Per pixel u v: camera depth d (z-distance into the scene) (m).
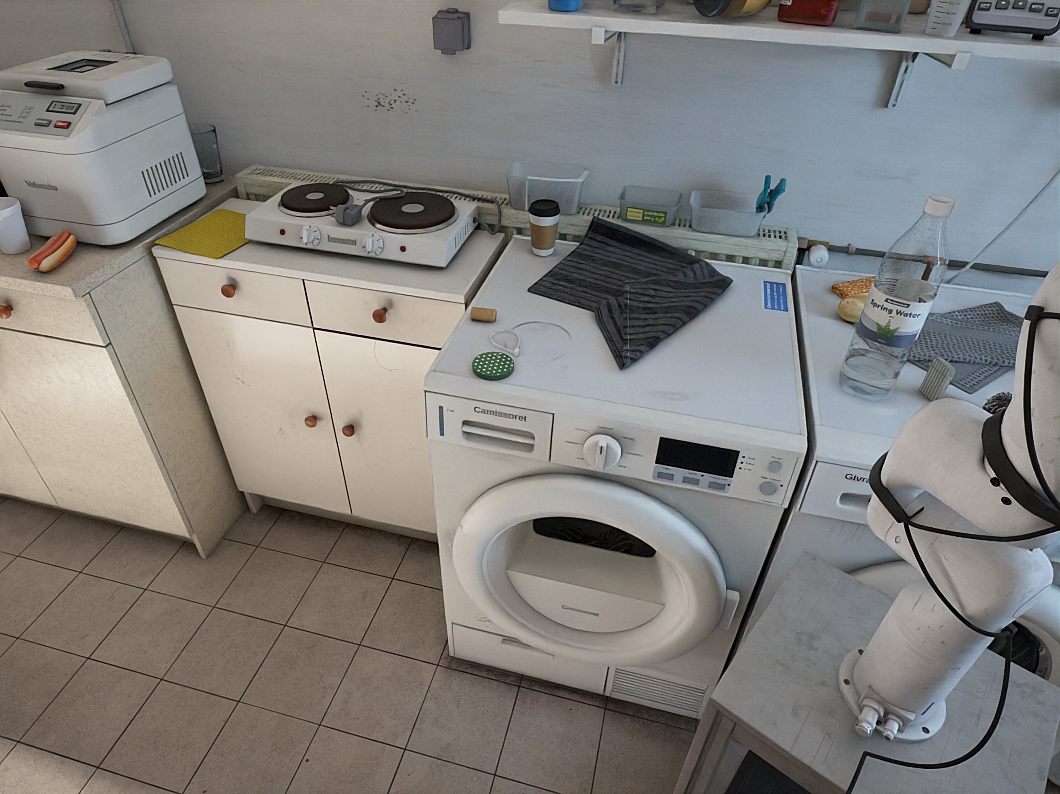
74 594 1.746
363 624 1.693
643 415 1.027
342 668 1.600
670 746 1.472
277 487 1.836
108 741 1.458
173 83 1.467
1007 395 1.012
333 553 1.864
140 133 1.382
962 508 0.634
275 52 1.516
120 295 1.395
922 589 0.746
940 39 0.953
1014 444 0.567
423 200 1.455
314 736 1.475
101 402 1.498
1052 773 1.438
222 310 1.488
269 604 1.733
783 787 1.174
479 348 1.159
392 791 1.390
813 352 1.168
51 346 1.424
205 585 1.775
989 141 1.270
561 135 1.465
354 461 1.686
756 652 0.906
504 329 1.198
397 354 1.435
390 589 1.776
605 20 1.045
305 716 1.509
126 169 1.364
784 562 1.129
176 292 1.490
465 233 1.444
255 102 1.601
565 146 1.478
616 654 1.344
